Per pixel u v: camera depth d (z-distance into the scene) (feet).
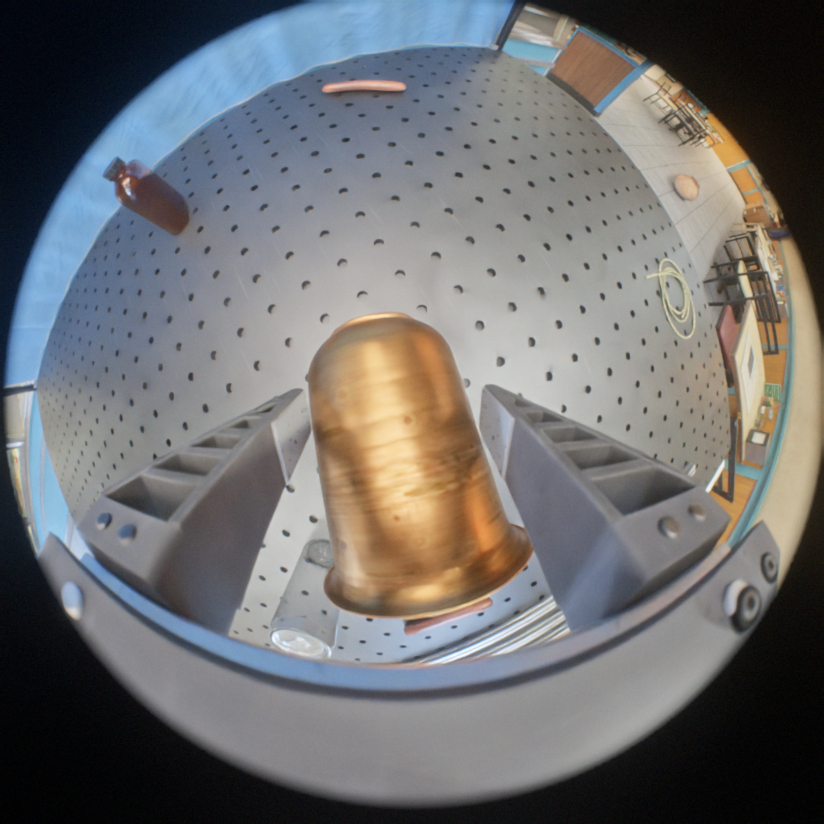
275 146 0.951
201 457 0.169
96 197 0.505
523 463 0.221
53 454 0.882
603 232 1.133
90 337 0.914
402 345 0.294
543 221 1.104
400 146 1.015
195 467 0.172
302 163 0.984
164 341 1.003
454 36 0.765
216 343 1.036
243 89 0.722
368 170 1.019
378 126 0.990
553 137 1.058
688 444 1.312
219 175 0.935
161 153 0.773
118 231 0.859
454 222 1.076
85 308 0.883
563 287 1.139
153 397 1.019
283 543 1.137
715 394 1.319
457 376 0.332
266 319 1.050
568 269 1.134
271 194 0.989
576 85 3.129
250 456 0.191
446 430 0.286
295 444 0.283
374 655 1.246
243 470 0.178
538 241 1.111
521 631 1.315
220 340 1.037
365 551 0.256
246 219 0.991
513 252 1.107
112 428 1.006
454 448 0.284
